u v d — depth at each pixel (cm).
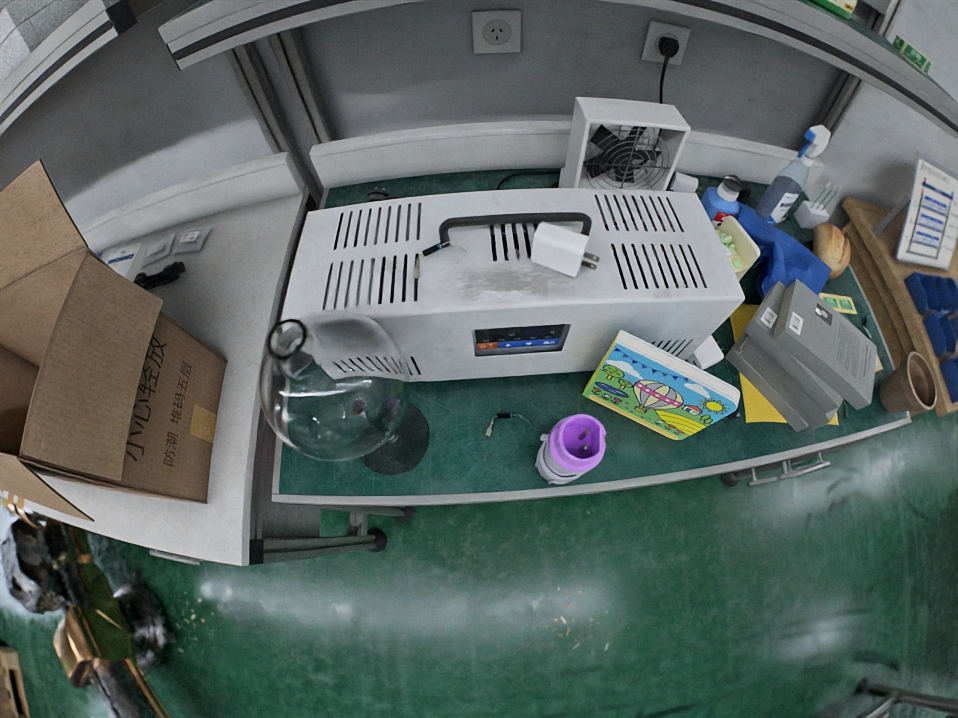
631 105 47.7
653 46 51.2
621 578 105.4
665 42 48.7
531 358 47.3
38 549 68.7
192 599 103.2
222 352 58.4
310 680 93.6
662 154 54.8
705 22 45.0
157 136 57.6
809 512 106.5
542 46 54.0
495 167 71.9
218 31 24.2
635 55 54.1
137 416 36.4
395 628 102.0
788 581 97.4
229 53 43.4
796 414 46.5
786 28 23.5
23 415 46.3
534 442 50.5
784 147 68.2
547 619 101.7
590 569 107.4
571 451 36.6
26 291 30.5
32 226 23.9
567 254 34.1
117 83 42.4
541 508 116.2
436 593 106.5
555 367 50.5
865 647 77.9
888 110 47.4
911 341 62.7
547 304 36.0
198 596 103.9
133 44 36.9
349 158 66.4
